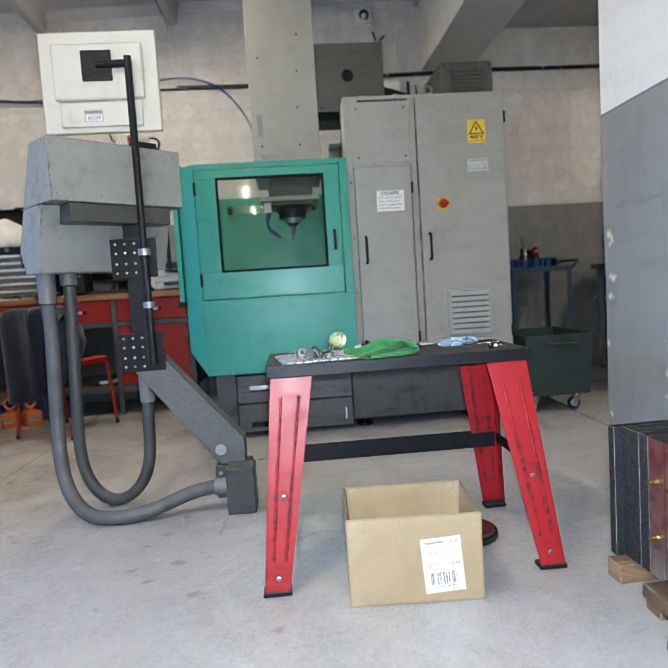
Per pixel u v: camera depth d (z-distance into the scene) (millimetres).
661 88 1824
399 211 3272
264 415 3313
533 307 5007
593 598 1476
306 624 1442
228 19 4643
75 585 1715
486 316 3334
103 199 2175
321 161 3207
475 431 2056
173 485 2563
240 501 2177
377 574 1496
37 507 2394
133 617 1523
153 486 2566
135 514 2142
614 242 2145
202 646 1379
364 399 3372
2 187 4601
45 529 2155
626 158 2035
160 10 4339
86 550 1951
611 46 2078
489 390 2023
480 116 3269
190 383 2344
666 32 1783
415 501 1728
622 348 2141
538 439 1668
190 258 3242
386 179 3253
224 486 2193
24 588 1716
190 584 1677
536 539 1639
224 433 2367
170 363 2331
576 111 4913
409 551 1492
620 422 2189
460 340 1872
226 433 2368
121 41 2245
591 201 4979
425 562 1494
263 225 4414
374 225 3266
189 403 2343
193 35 4631
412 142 3267
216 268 3202
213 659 1327
